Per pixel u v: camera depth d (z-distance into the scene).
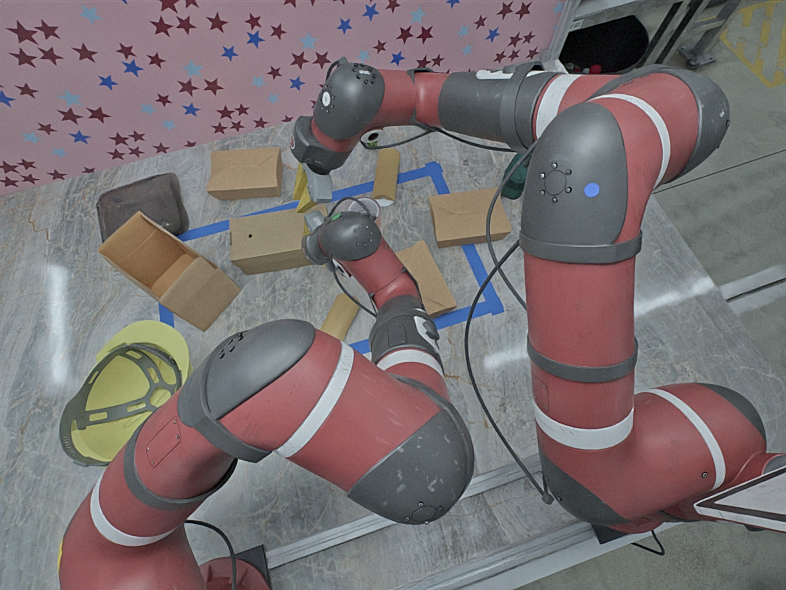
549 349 0.396
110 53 0.913
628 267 0.334
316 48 1.053
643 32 1.923
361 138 0.642
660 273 1.008
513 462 0.840
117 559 0.434
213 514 0.828
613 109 0.314
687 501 0.568
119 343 0.810
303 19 0.977
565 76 0.469
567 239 0.335
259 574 0.747
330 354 0.303
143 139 1.134
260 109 1.164
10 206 1.139
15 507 0.842
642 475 0.456
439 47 1.164
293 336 0.292
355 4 0.984
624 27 2.009
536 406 0.459
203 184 1.151
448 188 1.124
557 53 1.286
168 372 0.921
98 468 0.867
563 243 0.338
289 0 0.930
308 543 0.777
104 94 0.990
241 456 0.301
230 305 1.005
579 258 0.333
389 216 1.093
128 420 0.876
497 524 0.807
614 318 0.352
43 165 1.110
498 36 1.193
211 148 1.202
